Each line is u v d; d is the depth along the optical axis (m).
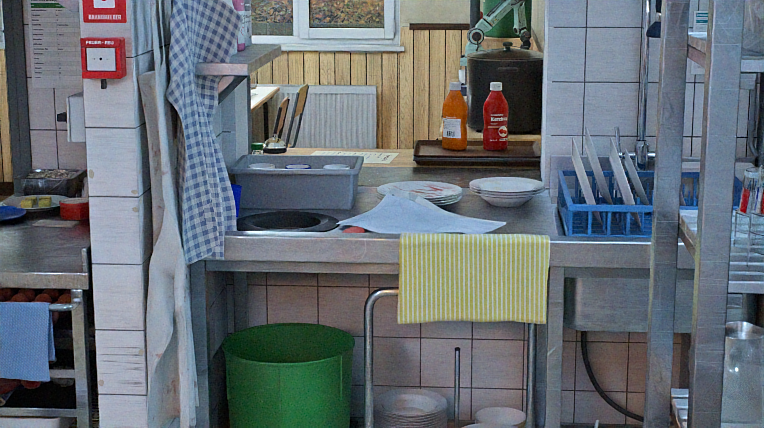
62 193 3.903
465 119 4.485
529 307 3.327
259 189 3.749
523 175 4.162
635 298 3.413
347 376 3.612
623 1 3.834
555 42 3.873
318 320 4.111
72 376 3.151
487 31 6.887
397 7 8.144
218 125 3.935
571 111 3.913
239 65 3.270
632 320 3.426
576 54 3.876
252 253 3.350
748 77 1.720
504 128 4.493
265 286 4.098
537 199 3.900
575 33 3.864
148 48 3.096
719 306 1.767
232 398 3.598
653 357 2.254
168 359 3.188
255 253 3.349
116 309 3.091
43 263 3.156
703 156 1.739
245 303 4.031
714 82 1.704
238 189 3.632
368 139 8.140
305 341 3.837
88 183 3.031
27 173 3.970
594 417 4.110
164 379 3.214
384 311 4.087
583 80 3.891
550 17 3.859
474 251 3.300
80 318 3.090
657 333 2.245
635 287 3.407
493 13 6.430
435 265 3.320
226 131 4.003
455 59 8.091
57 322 3.290
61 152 4.055
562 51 3.877
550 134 3.932
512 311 3.338
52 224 3.550
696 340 1.780
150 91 3.049
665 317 2.238
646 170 3.861
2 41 8.373
